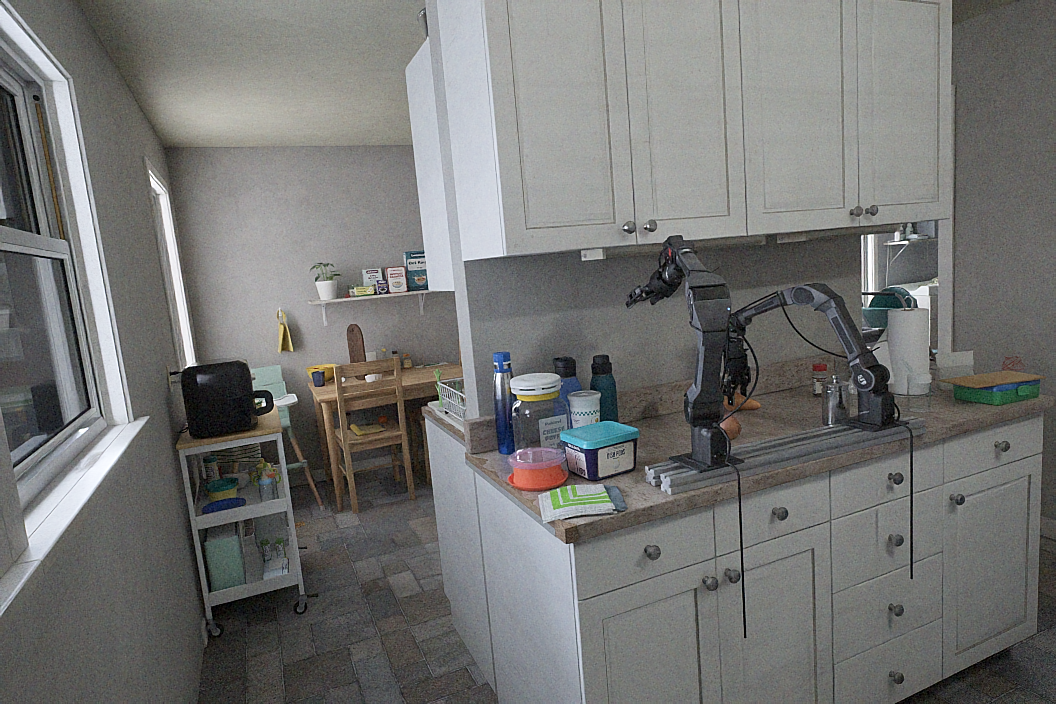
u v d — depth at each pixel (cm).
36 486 121.9
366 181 465.9
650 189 171.1
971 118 302.4
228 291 436.9
